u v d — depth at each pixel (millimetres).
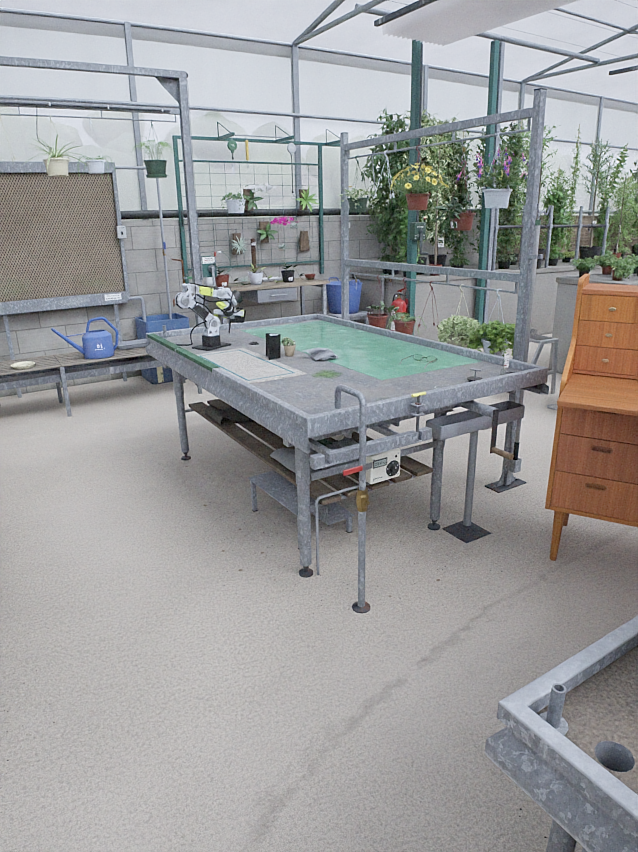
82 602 2204
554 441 2226
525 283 2731
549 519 2749
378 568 2395
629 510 2163
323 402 2167
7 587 2298
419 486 3120
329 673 1839
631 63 6752
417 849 1298
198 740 1600
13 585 2311
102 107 4052
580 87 7434
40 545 2604
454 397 2220
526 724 848
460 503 2925
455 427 2357
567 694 940
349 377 2501
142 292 5284
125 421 4233
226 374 2457
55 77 4526
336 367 2673
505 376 2347
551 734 827
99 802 1418
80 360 4363
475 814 1375
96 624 2080
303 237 5907
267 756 1548
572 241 8154
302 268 6069
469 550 2509
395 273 6144
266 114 5464
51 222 4649
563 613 2089
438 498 2630
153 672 1852
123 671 1857
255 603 2189
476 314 6267
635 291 2106
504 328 2910
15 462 3532
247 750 1567
